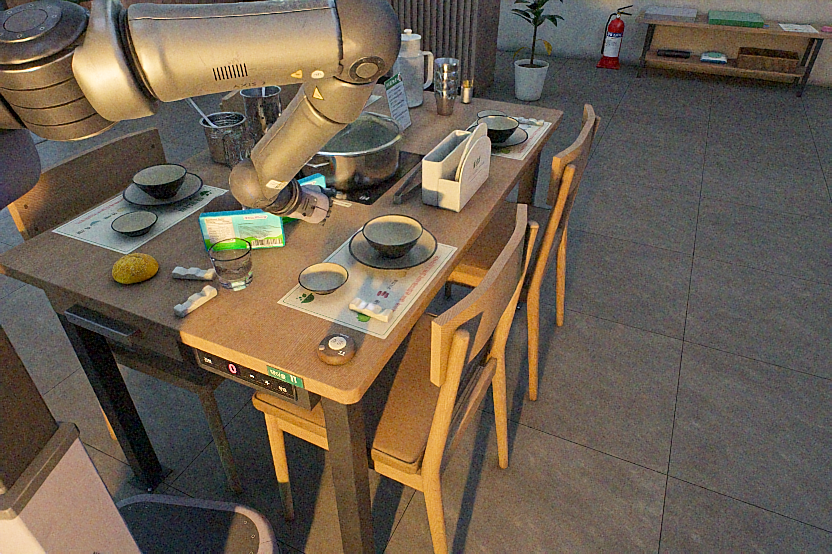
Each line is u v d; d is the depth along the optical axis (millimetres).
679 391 1760
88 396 1742
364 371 818
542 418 1672
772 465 1538
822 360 1874
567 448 1584
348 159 1238
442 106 1681
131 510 1160
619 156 3250
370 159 1257
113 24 476
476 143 1199
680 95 4167
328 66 545
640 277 2263
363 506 1075
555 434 1624
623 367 1846
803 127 3631
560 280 1902
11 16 476
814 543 1358
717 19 4099
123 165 1397
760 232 2552
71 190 1287
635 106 3965
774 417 1675
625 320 2043
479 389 1224
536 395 1719
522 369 1839
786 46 4317
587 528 1389
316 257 1064
